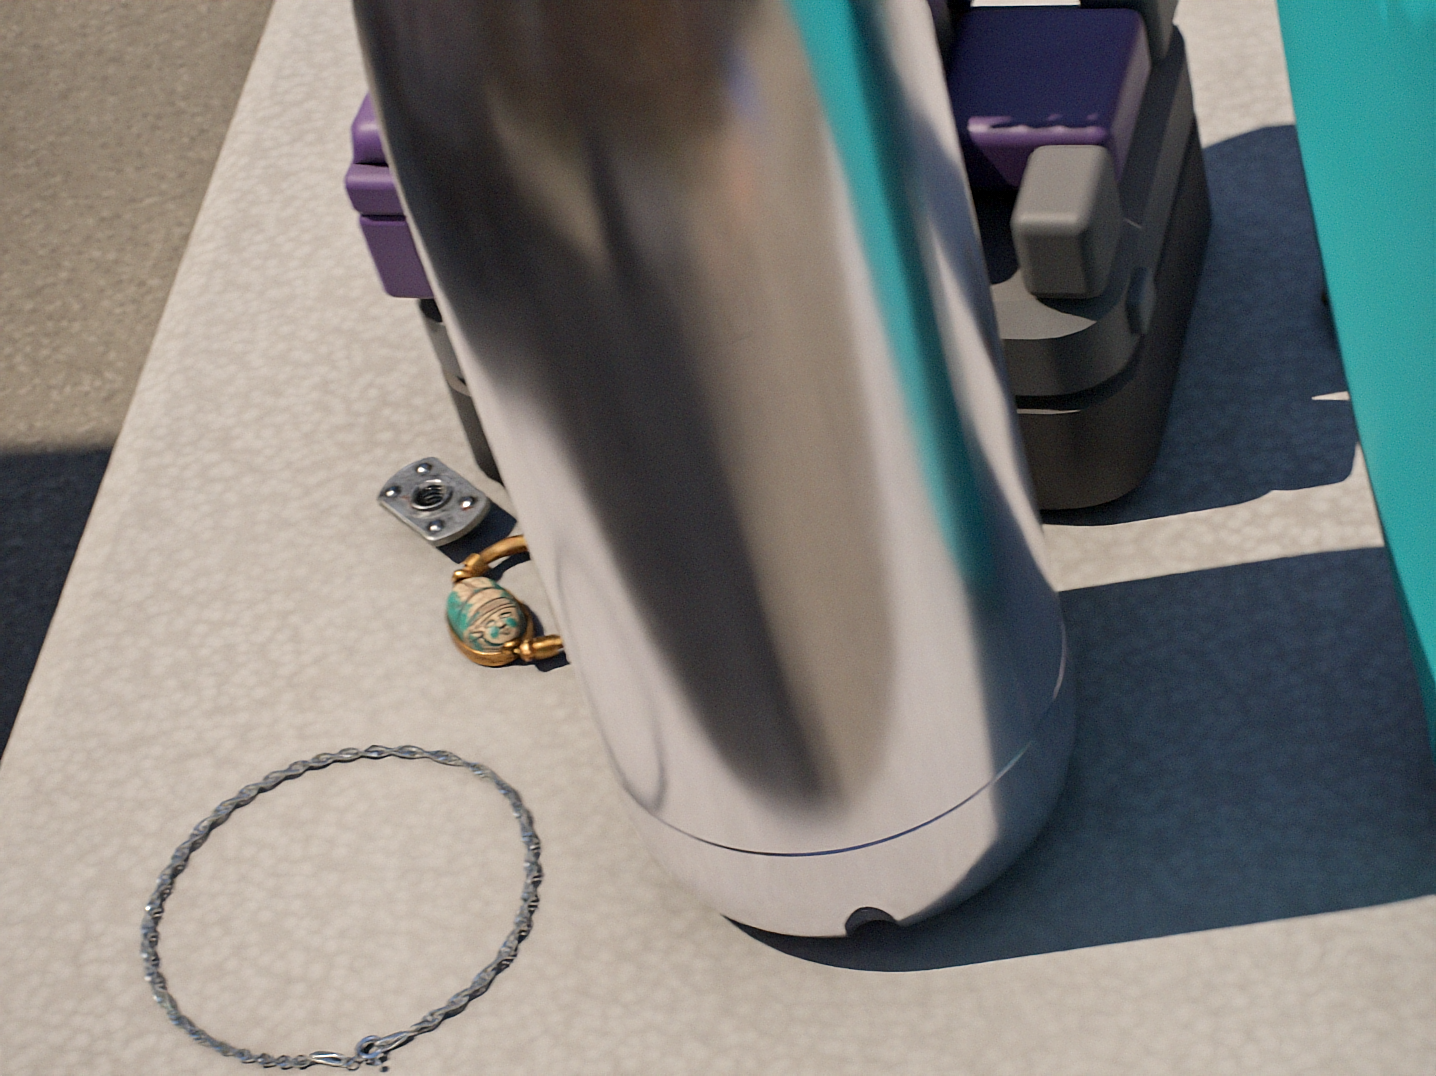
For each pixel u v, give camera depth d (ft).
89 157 6.388
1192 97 1.932
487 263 1.415
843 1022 1.693
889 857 1.646
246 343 2.128
